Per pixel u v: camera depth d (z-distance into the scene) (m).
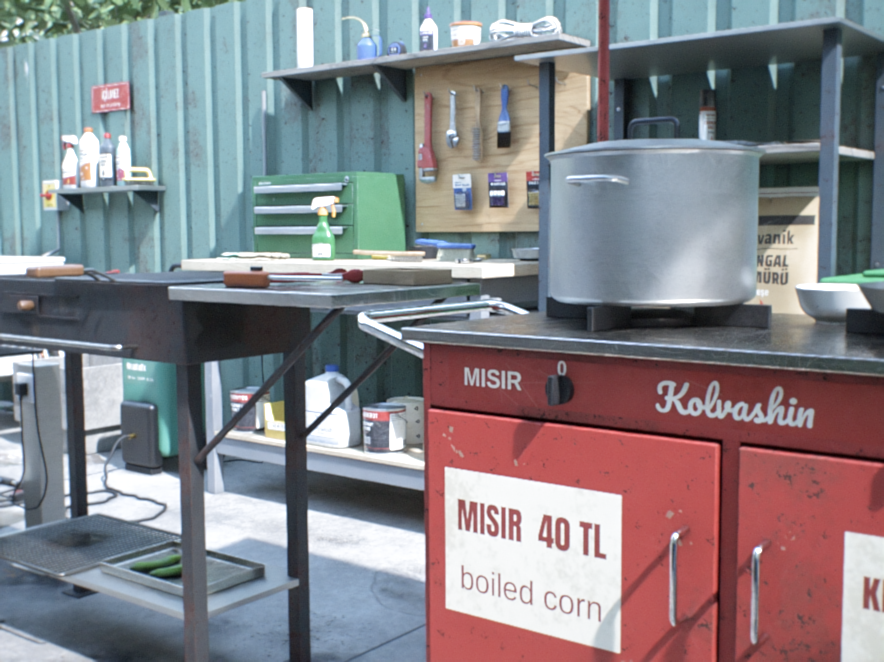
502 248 3.970
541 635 1.563
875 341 1.414
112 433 5.018
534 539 1.556
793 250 3.013
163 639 2.693
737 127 3.382
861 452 1.277
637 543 1.455
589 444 1.489
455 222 4.050
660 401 1.430
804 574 1.318
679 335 1.510
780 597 1.339
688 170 1.549
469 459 1.617
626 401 1.461
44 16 9.445
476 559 1.624
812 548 1.309
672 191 1.550
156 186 5.055
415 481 3.561
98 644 2.663
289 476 2.472
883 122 3.078
